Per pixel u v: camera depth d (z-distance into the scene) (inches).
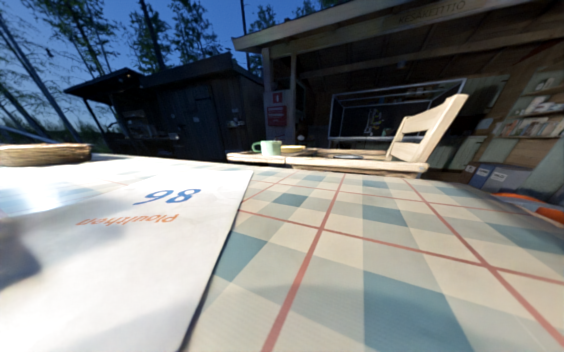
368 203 6.28
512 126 73.66
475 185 80.29
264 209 5.83
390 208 5.84
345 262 3.33
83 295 2.60
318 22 52.25
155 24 692.21
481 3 46.06
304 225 4.75
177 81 104.44
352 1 46.47
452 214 5.35
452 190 7.60
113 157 21.60
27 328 2.15
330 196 7.04
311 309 2.41
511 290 2.71
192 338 2.06
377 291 2.69
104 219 5.06
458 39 85.20
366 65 91.75
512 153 79.96
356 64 93.32
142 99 168.42
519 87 84.15
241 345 1.99
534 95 69.35
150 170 12.95
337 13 49.29
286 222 4.92
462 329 2.16
